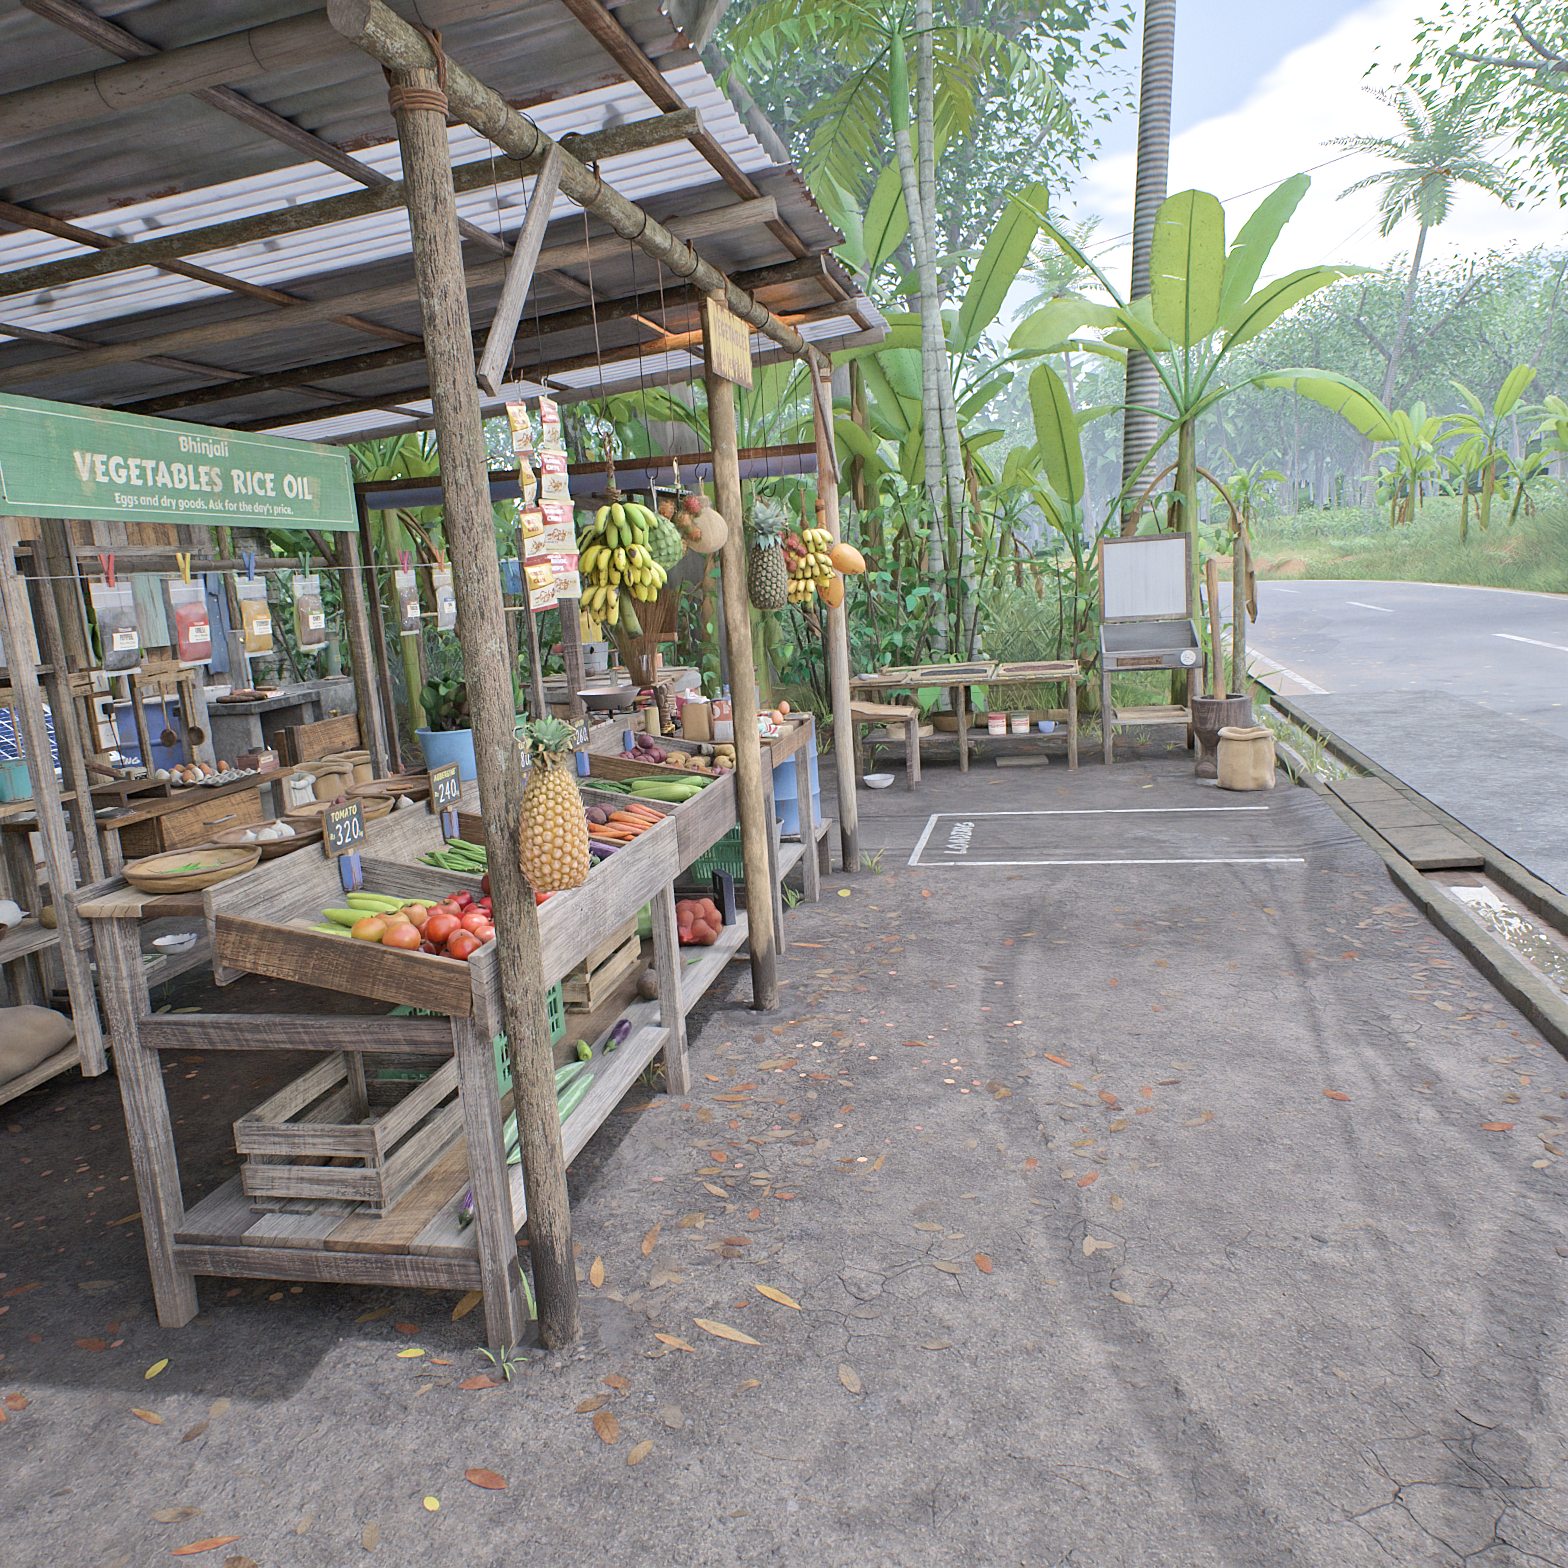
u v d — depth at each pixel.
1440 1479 1.918
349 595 3.376
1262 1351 2.225
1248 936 4.438
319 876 2.629
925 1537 1.863
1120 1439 2.034
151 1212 2.495
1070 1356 2.242
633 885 2.978
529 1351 2.356
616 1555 1.872
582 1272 2.610
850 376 11.642
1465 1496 1.885
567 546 2.501
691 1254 2.650
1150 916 4.746
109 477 2.503
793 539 4.522
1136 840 5.933
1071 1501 1.913
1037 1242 2.604
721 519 3.481
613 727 4.353
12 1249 2.904
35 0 1.868
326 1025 2.331
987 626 9.452
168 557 9.386
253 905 2.417
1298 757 7.727
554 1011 3.385
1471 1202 2.659
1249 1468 1.958
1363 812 5.934
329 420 5.593
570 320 4.089
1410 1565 1.770
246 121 2.356
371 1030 2.311
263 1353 2.429
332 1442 2.164
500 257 3.523
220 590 9.843
